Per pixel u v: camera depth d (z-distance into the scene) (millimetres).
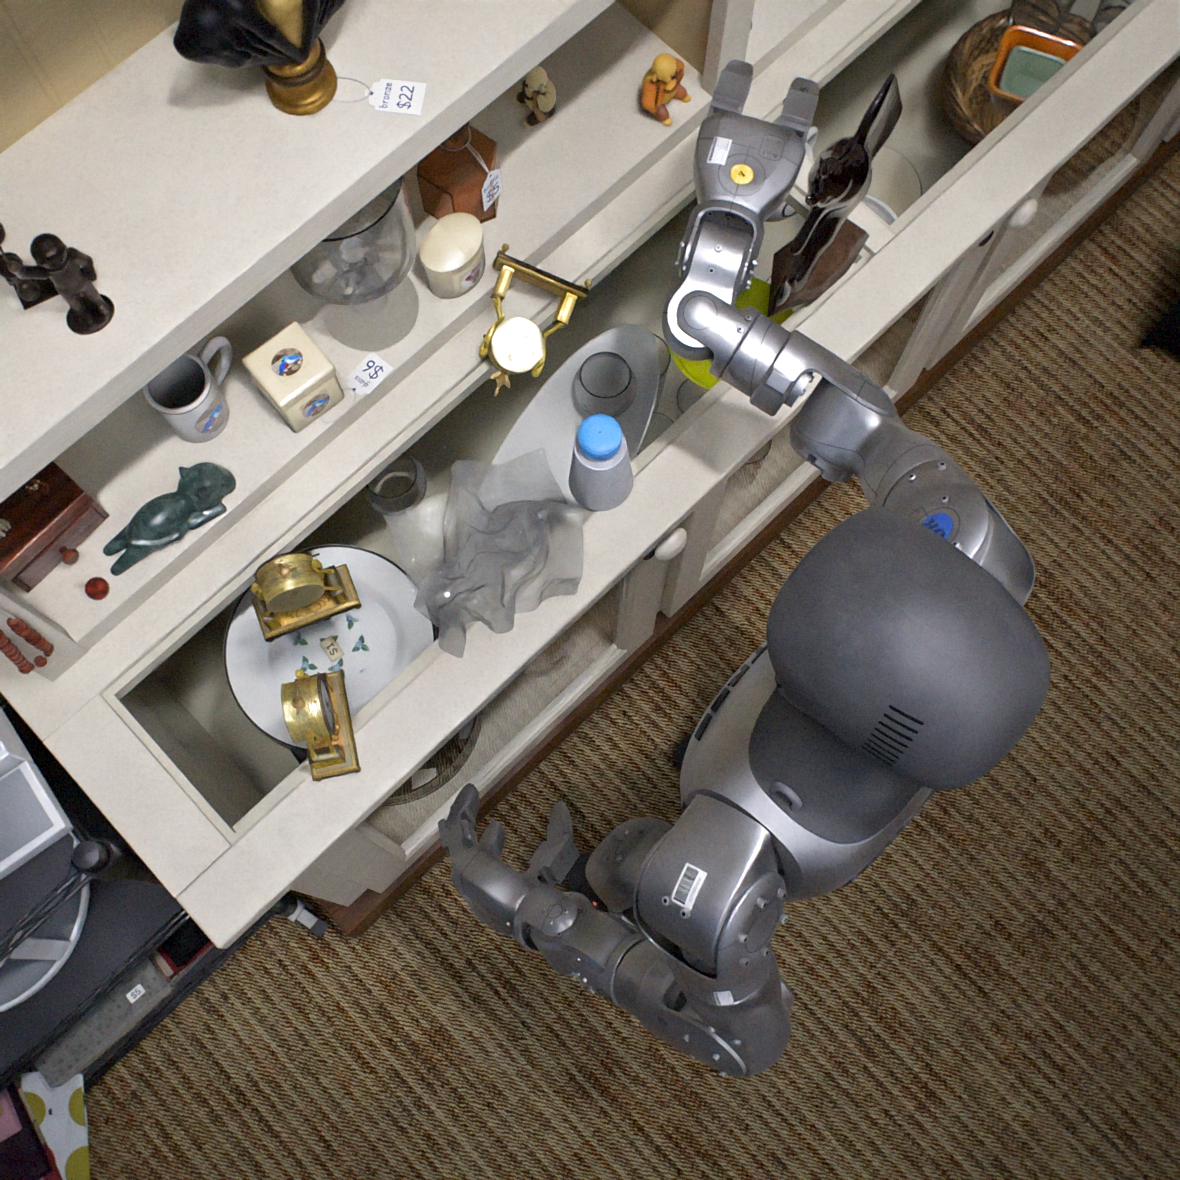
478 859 1120
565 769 1915
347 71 972
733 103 1040
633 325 1502
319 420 1202
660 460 1222
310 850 1122
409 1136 1775
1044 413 2071
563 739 1910
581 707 1844
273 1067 1800
